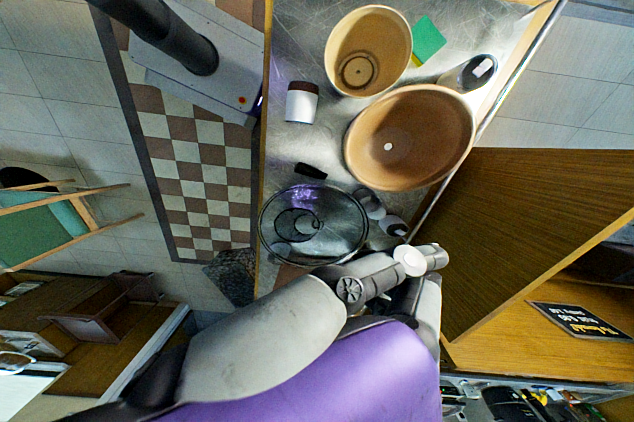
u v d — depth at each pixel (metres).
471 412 1.896
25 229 1.081
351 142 0.459
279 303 0.088
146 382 0.065
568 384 1.769
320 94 0.473
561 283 0.827
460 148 0.439
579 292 0.779
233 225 1.891
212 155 1.502
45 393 1.657
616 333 0.582
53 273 2.375
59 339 1.855
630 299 0.775
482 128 0.443
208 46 0.900
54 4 1.054
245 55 0.951
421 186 0.478
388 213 0.658
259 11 1.045
